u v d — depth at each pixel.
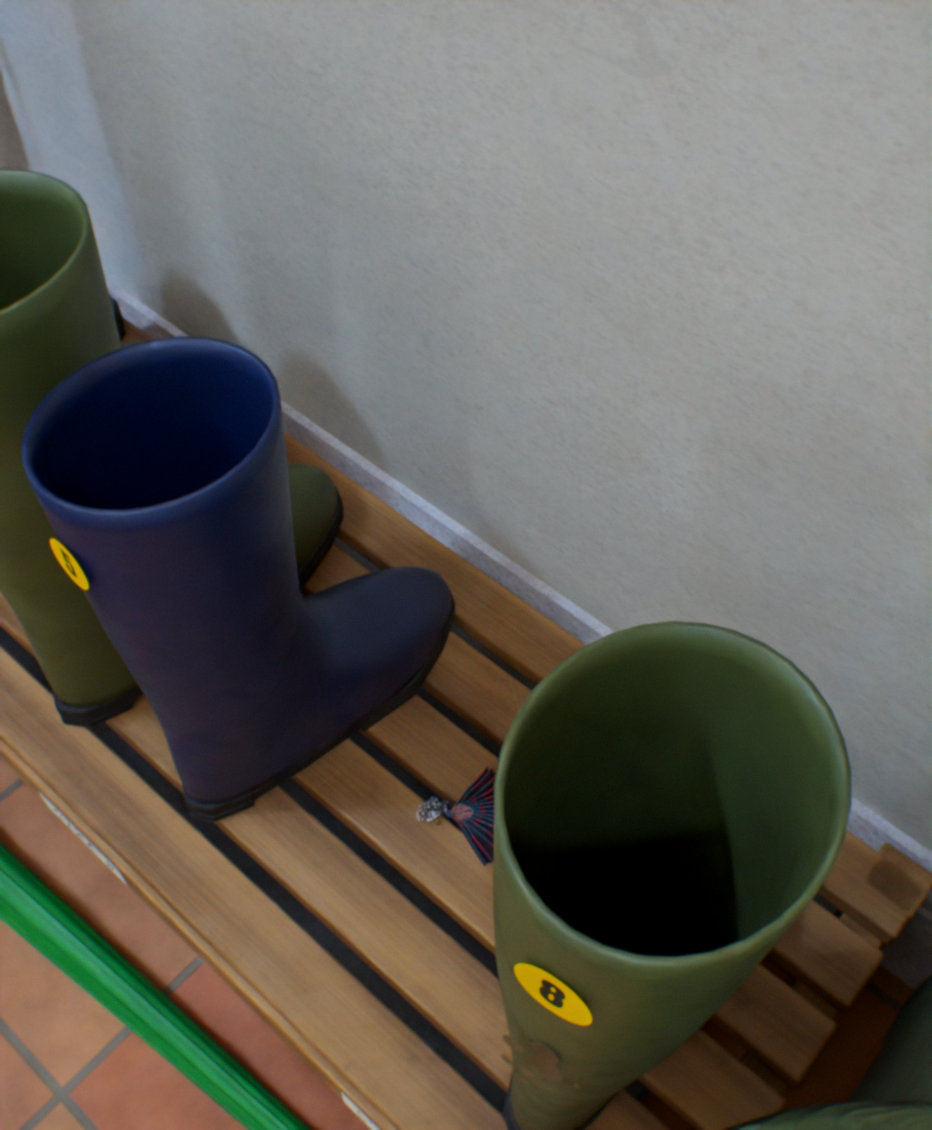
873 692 0.740
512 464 0.860
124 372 0.568
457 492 0.940
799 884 0.412
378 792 0.802
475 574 0.917
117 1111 0.832
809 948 0.744
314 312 0.917
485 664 0.867
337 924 0.746
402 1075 0.692
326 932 0.910
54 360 0.561
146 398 0.586
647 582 0.836
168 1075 0.847
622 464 0.770
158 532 0.513
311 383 0.993
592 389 0.743
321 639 0.726
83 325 0.569
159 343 0.564
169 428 0.607
